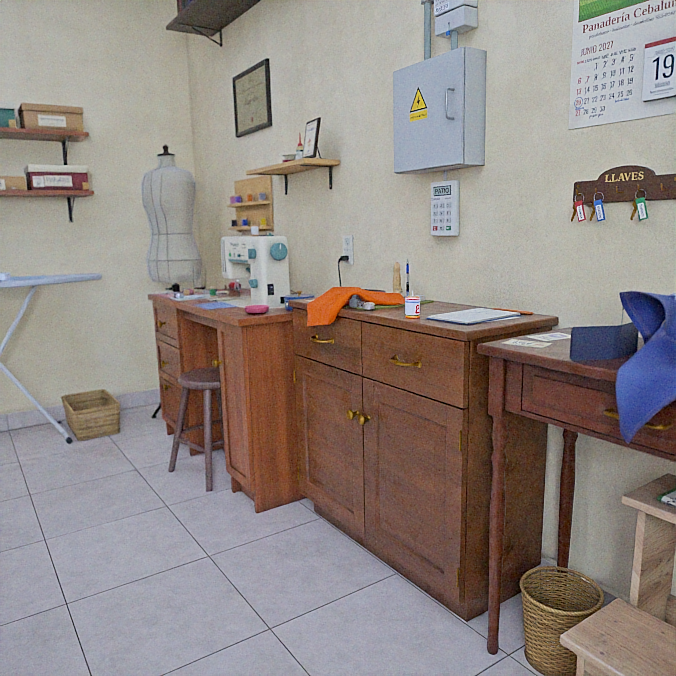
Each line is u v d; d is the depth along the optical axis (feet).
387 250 7.037
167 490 8.032
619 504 4.876
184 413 8.484
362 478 6.019
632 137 4.403
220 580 5.921
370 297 5.967
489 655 4.781
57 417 11.082
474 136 5.499
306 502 7.587
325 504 6.737
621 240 4.582
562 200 4.976
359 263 7.547
